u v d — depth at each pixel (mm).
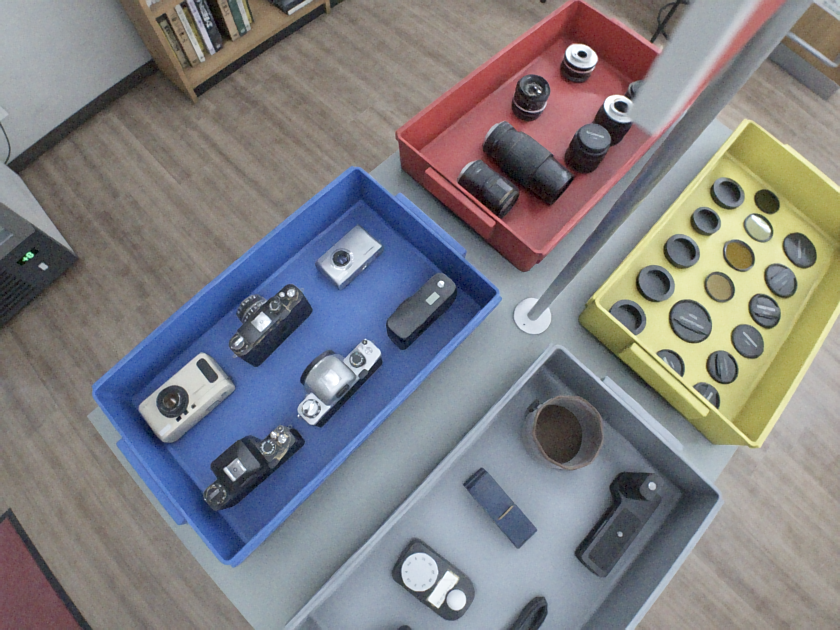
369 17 1900
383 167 814
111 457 1313
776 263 769
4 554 1199
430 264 750
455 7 1936
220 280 643
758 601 1236
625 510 612
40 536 1230
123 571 1215
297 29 1863
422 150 820
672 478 643
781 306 749
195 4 1508
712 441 670
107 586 1199
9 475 1279
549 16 832
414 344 709
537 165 740
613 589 602
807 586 1249
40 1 1281
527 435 631
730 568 1266
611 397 615
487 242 774
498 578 609
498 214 739
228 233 1556
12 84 1388
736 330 727
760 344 721
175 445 649
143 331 1438
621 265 671
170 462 621
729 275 764
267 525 545
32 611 1156
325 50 1831
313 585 604
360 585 601
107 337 1428
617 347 691
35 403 1352
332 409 635
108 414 579
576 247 777
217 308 684
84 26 1444
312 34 1859
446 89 1782
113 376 600
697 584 1251
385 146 1686
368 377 680
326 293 730
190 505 571
